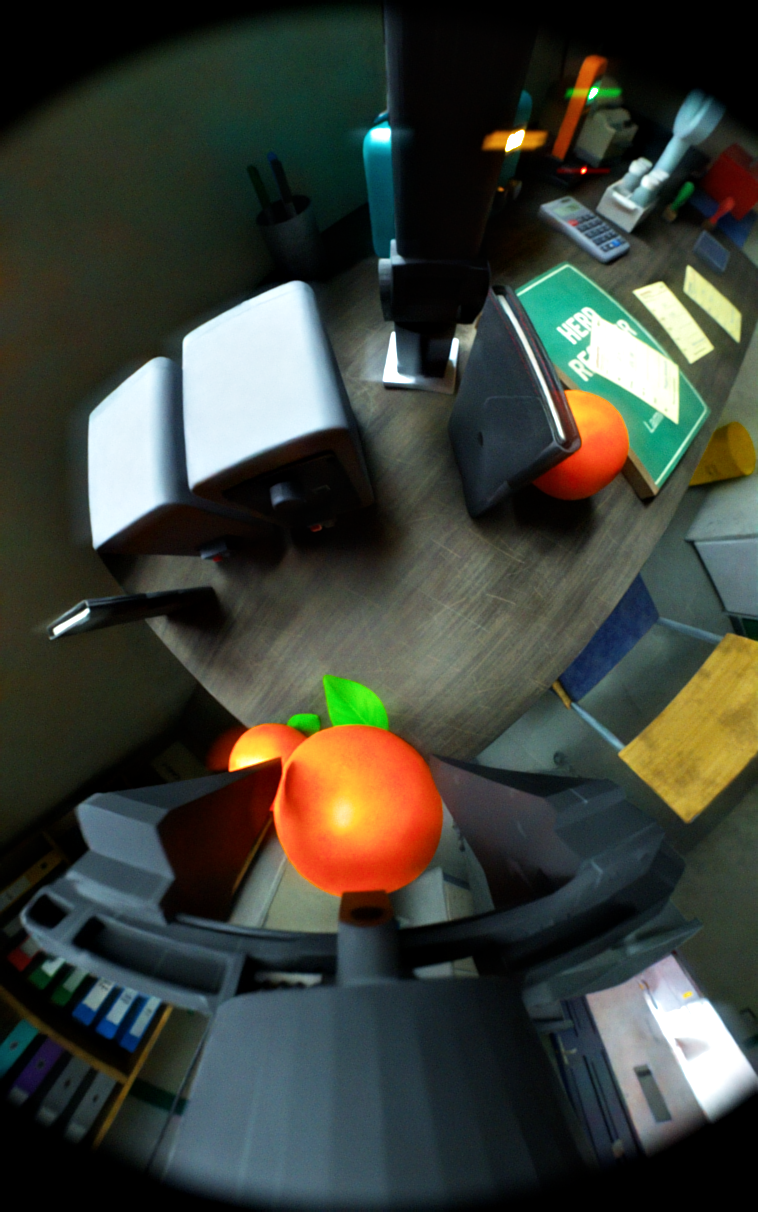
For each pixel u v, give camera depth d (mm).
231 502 149
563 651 248
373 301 207
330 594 269
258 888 719
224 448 107
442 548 249
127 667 591
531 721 1021
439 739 280
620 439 121
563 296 158
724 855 759
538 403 85
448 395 222
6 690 238
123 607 161
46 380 118
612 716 969
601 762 1009
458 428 197
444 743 280
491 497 174
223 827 57
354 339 220
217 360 99
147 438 111
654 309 146
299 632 279
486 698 266
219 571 280
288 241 140
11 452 128
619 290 152
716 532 620
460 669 265
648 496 196
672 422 166
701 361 149
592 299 151
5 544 170
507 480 141
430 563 252
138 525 126
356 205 167
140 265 105
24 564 208
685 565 810
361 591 265
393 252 85
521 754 1051
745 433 423
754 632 624
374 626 268
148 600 188
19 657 251
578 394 127
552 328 171
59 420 158
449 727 276
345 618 271
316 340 95
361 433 240
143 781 973
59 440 172
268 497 156
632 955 191
